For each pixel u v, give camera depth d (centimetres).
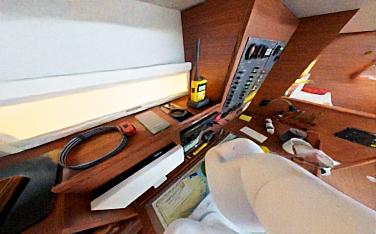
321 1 31.1
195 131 37.9
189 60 43.1
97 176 20.8
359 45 159.7
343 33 163.5
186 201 38.1
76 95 26.2
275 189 8.5
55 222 14.6
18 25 18.4
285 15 34.6
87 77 24.3
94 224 20.1
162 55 38.2
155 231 31.9
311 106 62.6
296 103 66.9
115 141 27.7
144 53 33.9
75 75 23.0
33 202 16.1
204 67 39.7
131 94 35.5
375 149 54.1
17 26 18.4
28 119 23.3
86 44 24.7
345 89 190.9
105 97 30.8
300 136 54.2
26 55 20.3
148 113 37.5
